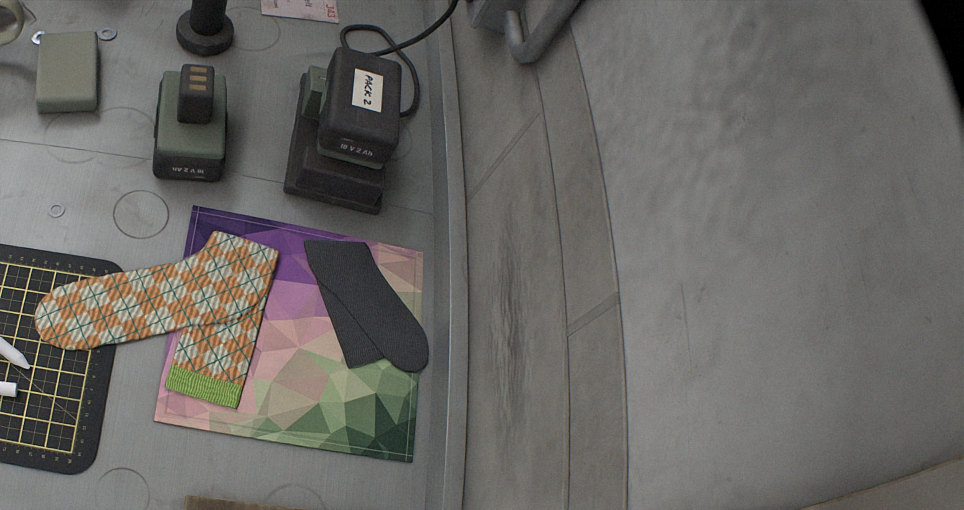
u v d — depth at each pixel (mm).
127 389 697
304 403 708
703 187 352
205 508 653
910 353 180
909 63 169
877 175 203
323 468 692
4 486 653
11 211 746
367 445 701
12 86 801
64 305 710
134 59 831
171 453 681
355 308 740
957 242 151
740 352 308
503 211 662
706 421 330
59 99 770
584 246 500
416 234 791
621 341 436
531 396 556
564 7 517
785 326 272
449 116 801
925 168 169
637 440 397
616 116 460
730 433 307
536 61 605
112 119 798
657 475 368
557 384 516
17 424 671
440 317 738
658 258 399
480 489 621
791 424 258
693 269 360
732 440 304
